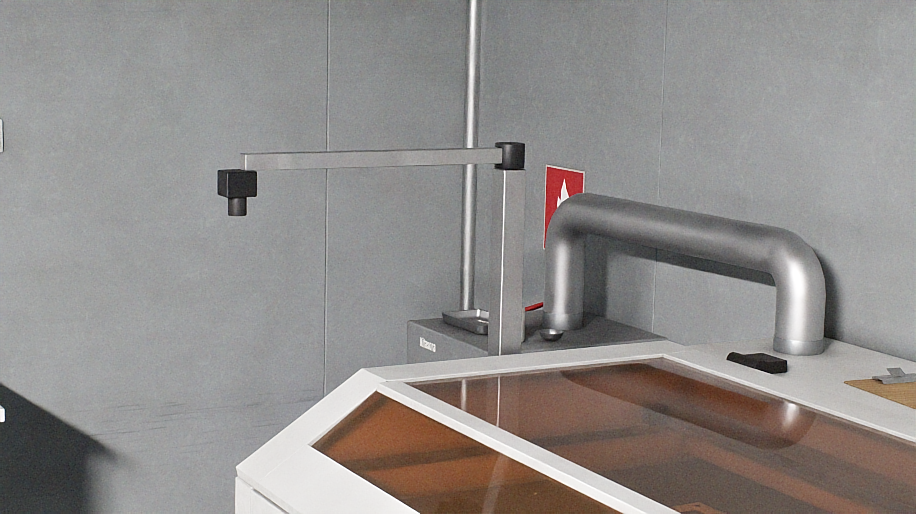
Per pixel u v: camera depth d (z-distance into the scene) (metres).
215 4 4.544
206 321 4.667
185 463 4.699
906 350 3.415
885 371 3.266
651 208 3.798
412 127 4.888
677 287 4.108
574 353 3.288
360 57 4.775
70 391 4.508
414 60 4.859
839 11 3.539
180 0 4.495
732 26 3.862
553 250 4.100
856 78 3.503
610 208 3.902
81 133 4.419
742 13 3.827
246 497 2.978
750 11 3.801
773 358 3.242
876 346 3.493
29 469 4.485
